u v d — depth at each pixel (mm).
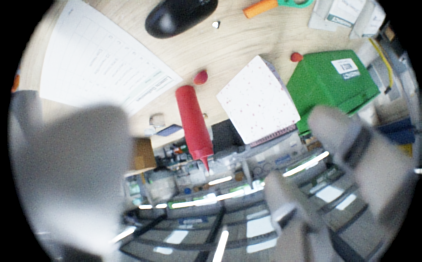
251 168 6216
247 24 148
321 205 2782
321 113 51
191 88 277
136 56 144
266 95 263
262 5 101
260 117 297
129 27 92
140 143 467
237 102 327
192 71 236
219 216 4843
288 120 248
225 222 4846
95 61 103
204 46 180
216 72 264
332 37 160
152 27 93
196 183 6739
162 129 483
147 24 90
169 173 6814
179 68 214
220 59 225
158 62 178
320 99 250
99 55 100
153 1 73
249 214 4919
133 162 395
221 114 549
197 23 112
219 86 326
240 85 298
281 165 5856
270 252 2015
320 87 231
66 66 65
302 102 355
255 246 2637
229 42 185
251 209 5341
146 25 92
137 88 214
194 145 239
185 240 3819
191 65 218
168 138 629
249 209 5461
